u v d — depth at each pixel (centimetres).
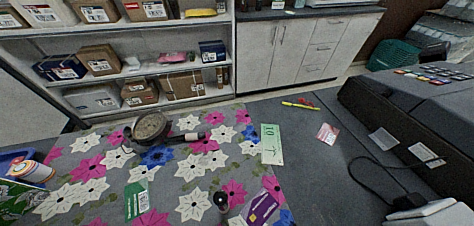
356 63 242.5
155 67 136.6
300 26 136.6
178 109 172.5
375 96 45.5
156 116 45.0
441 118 33.6
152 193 35.5
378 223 32.4
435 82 41.0
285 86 200.3
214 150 43.4
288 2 147.0
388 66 210.6
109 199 34.5
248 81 168.6
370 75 48.0
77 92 132.1
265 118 52.2
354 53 181.2
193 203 34.2
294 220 32.4
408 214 27.6
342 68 195.8
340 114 54.1
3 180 28.0
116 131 47.3
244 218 32.3
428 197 36.0
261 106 56.2
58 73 115.6
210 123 50.2
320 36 150.3
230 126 49.5
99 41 125.9
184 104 170.5
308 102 54.7
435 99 34.4
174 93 155.3
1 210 29.0
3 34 90.5
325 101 58.8
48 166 37.7
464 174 31.7
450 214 25.2
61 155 41.5
